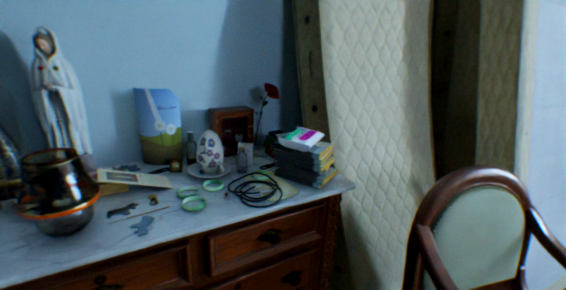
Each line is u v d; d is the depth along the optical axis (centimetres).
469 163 155.3
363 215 117.4
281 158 99.1
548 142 130.5
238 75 122.1
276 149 98.7
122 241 66.3
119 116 104.4
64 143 84.8
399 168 130.8
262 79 128.4
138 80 103.7
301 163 95.0
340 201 102.4
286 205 85.5
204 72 114.6
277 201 84.7
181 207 80.9
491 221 91.3
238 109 116.3
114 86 100.6
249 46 120.4
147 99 99.2
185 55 108.9
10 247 63.1
